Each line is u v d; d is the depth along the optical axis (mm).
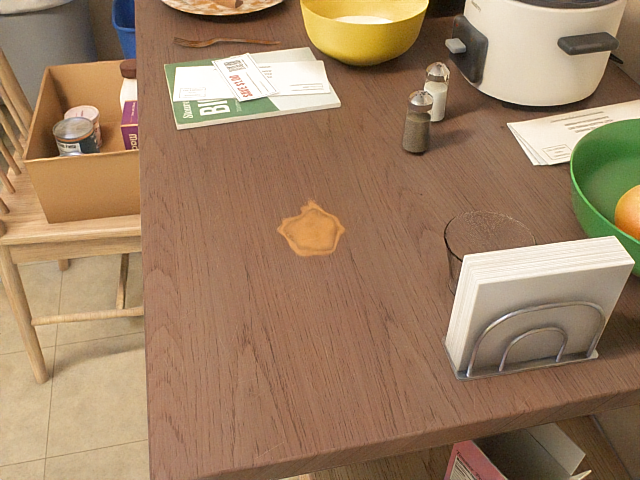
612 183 834
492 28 939
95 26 2301
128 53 2010
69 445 1399
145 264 748
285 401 616
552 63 930
